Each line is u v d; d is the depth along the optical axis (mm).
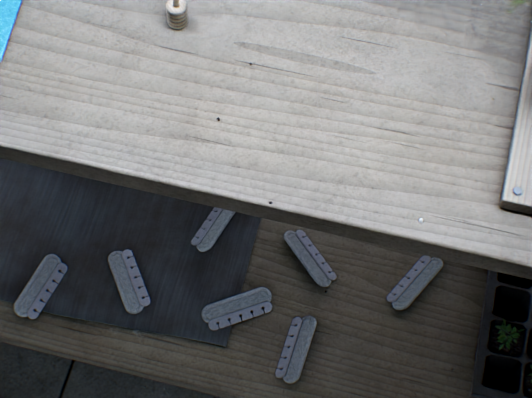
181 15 1137
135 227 1719
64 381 1814
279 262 1693
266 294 1653
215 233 1697
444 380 1602
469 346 1627
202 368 1612
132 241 1708
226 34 1150
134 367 1613
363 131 1093
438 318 1648
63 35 1150
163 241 1707
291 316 1650
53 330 1641
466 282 1676
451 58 1134
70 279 1677
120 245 1705
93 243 1707
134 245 1705
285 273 1684
